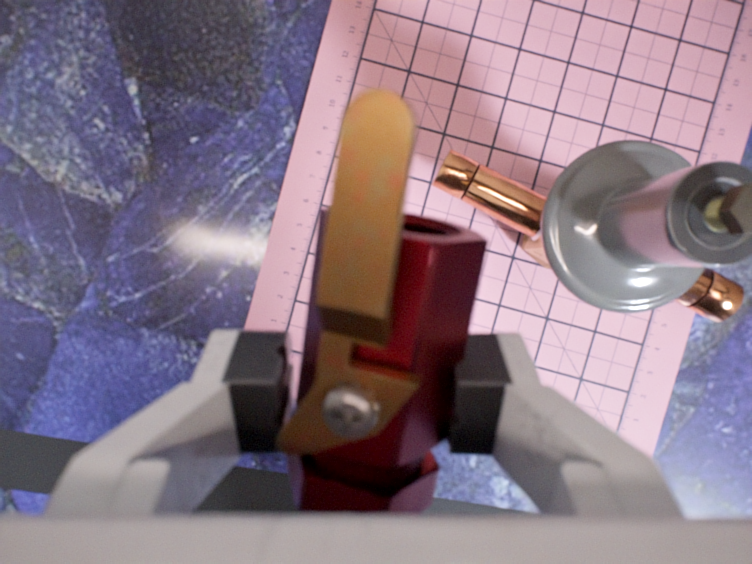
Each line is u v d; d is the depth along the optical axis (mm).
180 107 272
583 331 273
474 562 54
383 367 83
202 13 271
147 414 81
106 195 274
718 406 276
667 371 273
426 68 269
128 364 277
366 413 79
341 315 74
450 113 269
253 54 271
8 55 272
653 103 268
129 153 273
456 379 91
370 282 71
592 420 82
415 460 97
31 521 58
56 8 271
